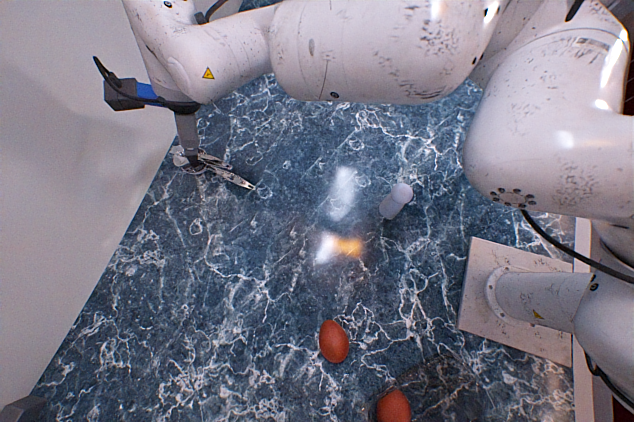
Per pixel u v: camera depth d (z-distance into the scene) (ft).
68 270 1.666
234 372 1.697
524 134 0.517
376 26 0.533
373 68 0.578
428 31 0.489
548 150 0.486
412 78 0.552
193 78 0.913
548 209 0.572
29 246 1.441
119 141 1.730
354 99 0.710
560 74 0.570
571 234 1.870
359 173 2.050
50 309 1.645
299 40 0.646
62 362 1.756
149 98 1.280
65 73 1.375
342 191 2.013
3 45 1.172
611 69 0.582
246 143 2.157
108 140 1.660
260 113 2.232
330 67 0.634
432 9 0.479
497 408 1.604
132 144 1.826
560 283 1.279
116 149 1.725
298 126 2.184
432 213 1.943
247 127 2.199
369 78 0.601
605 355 0.718
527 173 0.513
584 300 0.786
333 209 1.976
